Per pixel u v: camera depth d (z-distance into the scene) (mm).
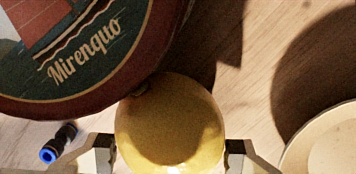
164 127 160
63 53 145
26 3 139
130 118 165
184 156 164
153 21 134
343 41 191
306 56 197
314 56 197
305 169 218
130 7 133
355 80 198
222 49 203
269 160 227
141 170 172
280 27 193
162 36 136
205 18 198
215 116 175
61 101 154
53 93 154
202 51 206
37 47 146
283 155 196
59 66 148
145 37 137
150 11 133
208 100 175
